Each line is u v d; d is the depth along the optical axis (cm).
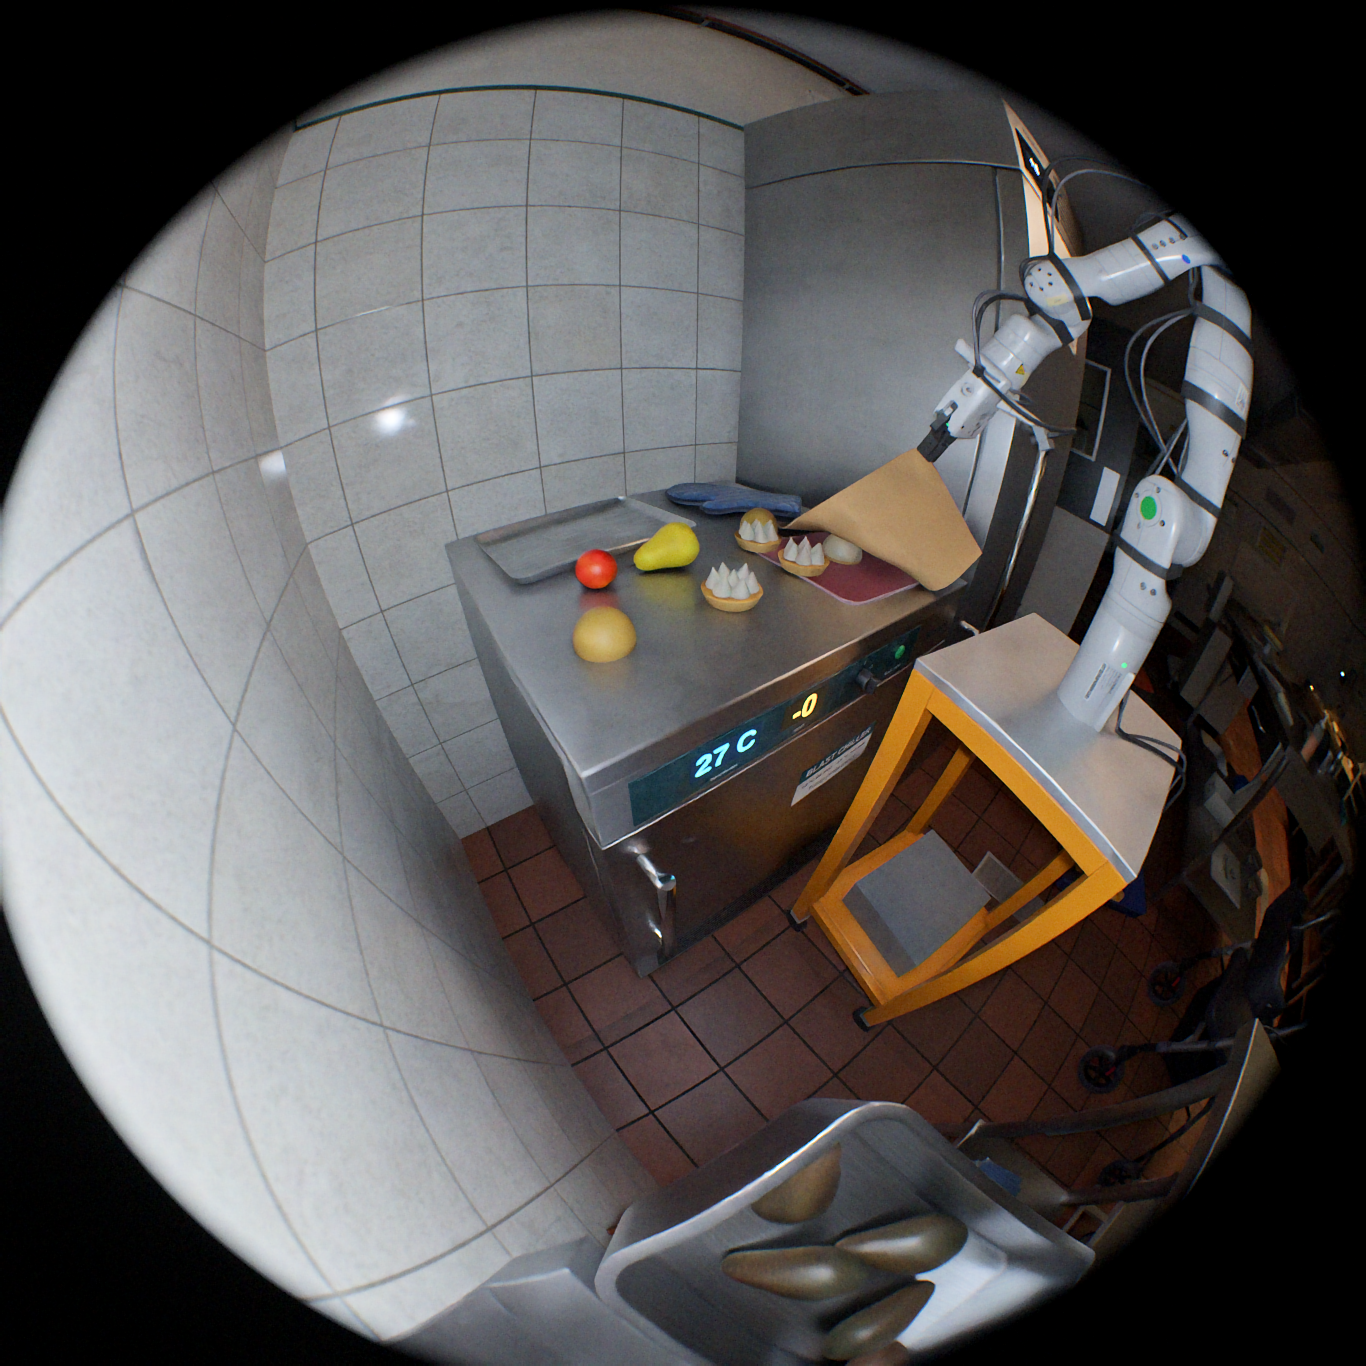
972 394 38.0
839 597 55.9
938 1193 14.0
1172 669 198.8
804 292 60.6
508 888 114.8
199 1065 5.1
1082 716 40.2
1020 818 128.0
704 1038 85.6
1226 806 78.0
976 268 32.4
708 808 51.4
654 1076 78.1
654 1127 68.0
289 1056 11.9
